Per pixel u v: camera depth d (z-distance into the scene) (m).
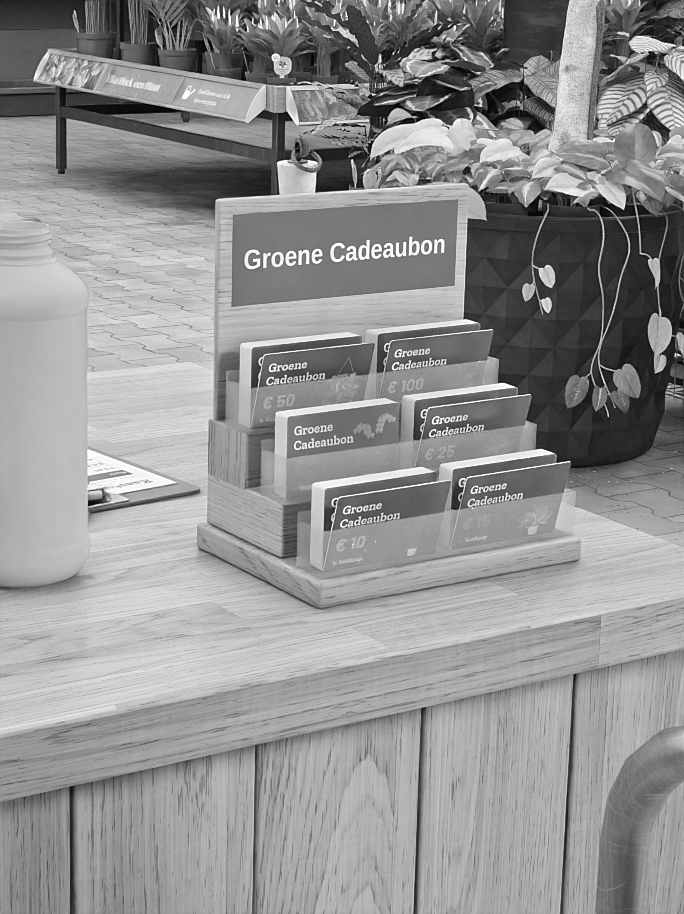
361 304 1.475
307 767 1.300
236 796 1.274
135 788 1.233
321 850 1.320
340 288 1.462
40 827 1.204
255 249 1.417
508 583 1.407
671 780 1.053
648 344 5.286
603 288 5.164
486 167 5.039
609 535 1.518
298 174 1.648
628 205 5.188
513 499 1.421
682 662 1.457
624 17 9.702
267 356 1.389
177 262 8.049
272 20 8.687
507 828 1.402
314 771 1.304
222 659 1.255
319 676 1.247
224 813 1.272
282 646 1.279
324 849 1.321
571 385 5.063
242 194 9.860
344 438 1.401
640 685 1.440
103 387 1.920
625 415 5.316
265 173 10.599
